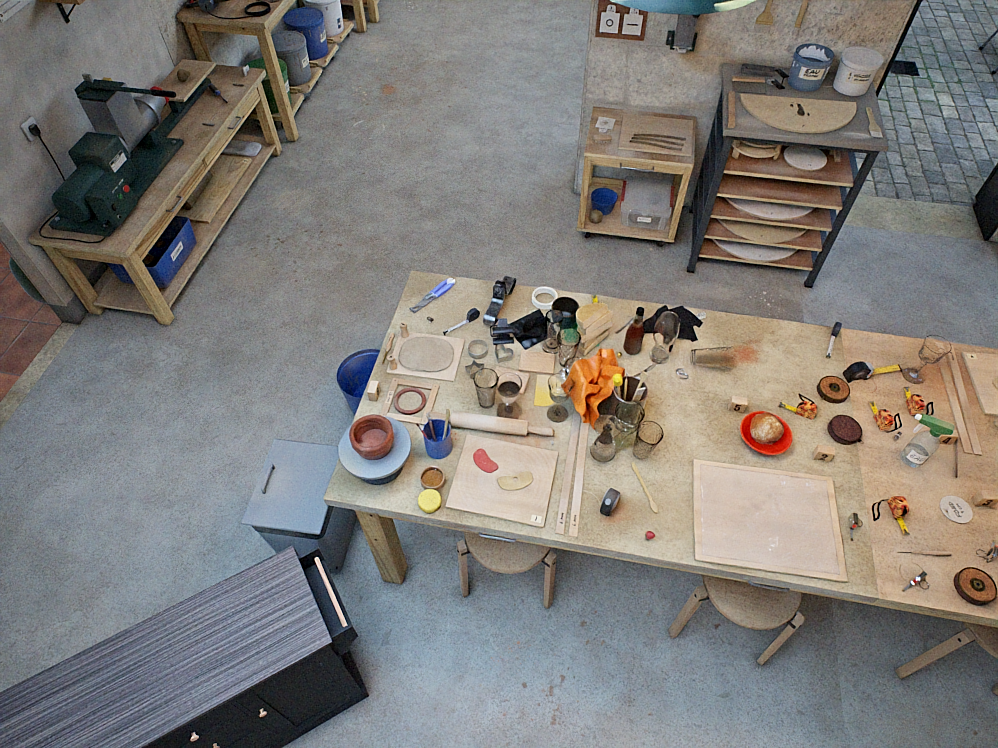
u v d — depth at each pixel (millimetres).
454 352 2429
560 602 2670
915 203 4107
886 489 2095
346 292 3702
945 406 2279
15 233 3111
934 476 2120
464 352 2439
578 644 2574
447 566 2763
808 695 2458
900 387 2328
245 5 4031
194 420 3206
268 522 2397
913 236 3928
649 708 2438
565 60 5149
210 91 3925
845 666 2517
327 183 4278
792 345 2443
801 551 1964
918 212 4056
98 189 3072
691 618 2628
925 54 5158
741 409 2255
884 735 2379
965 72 4991
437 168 4358
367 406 2301
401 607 2665
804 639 2577
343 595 2696
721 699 2453
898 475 2124
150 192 3371
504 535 2047
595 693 2470
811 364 2390
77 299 3542
